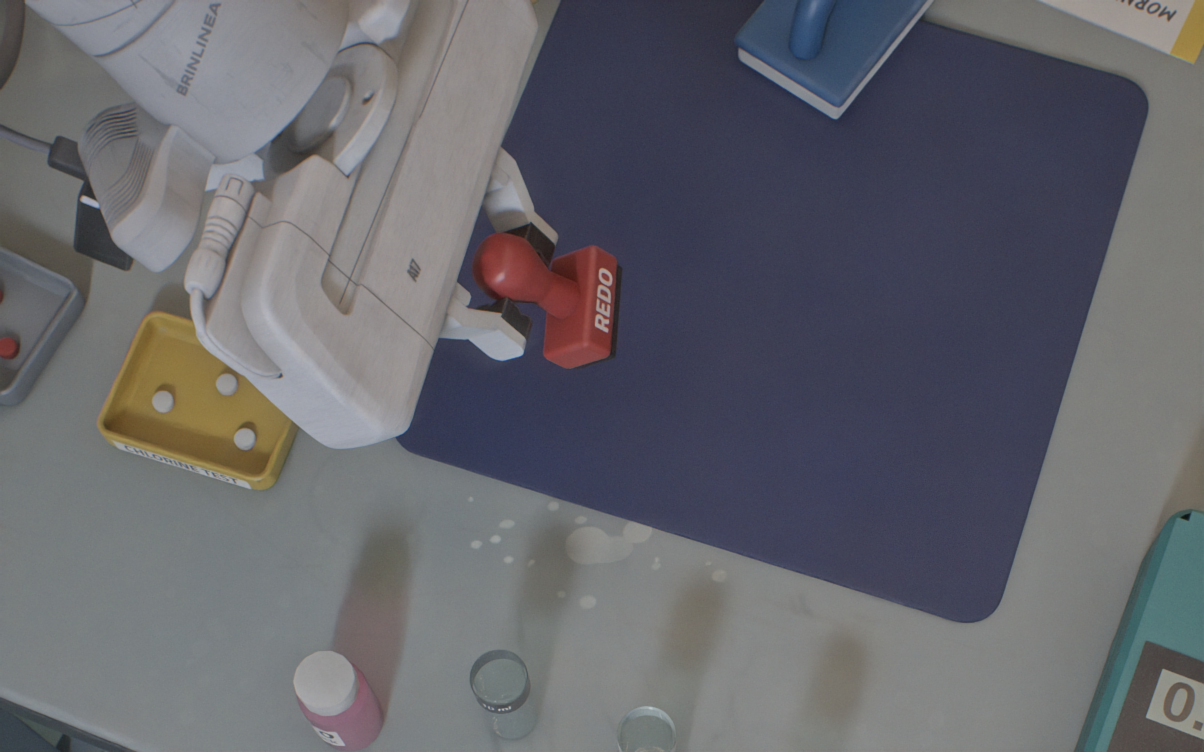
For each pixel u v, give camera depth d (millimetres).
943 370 896
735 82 940
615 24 949
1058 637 862
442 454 883
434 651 859
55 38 950
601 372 895
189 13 570
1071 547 875
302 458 886
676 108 936
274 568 870
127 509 878
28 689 853
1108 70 947
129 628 861
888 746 847
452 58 669
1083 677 857
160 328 898
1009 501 877
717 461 882
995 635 863
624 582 869
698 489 878
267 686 854
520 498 880
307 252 612
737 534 872
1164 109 941
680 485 879
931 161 928
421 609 865
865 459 883
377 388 633
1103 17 955
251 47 582
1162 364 902
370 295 633
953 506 877
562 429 887
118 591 866
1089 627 864
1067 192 924
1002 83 941
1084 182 925
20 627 861
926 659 859
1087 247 915
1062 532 877
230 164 661
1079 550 874
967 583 866
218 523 876
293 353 609
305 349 610
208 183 674
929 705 853
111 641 860
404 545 874
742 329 902
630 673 857
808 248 914
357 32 642
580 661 858
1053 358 898
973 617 861
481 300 905
